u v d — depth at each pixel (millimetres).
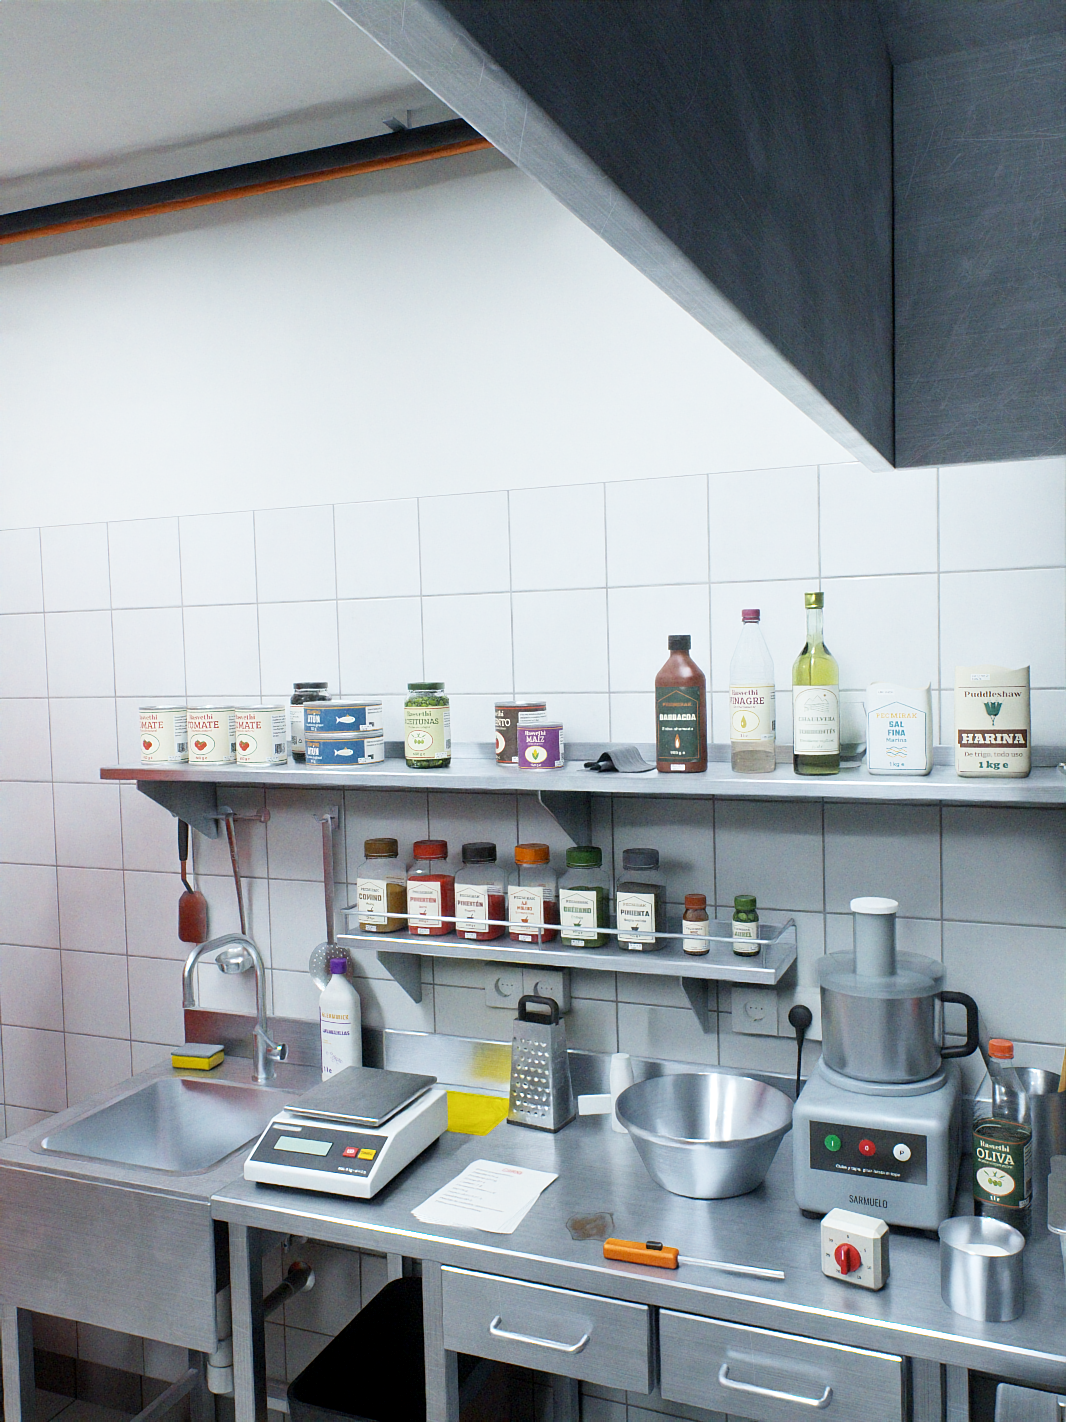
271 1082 2544
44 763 2898
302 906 2637
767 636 2207
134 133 2367
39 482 2850
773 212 852
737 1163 1928
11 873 2960
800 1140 1871
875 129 1341
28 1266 2194
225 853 2708
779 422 2175
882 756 1967
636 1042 2355
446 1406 1901
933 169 1464
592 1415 2441
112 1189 2106
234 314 2611
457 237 2397
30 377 2840
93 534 2797
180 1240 2055
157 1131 2564
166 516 2714
